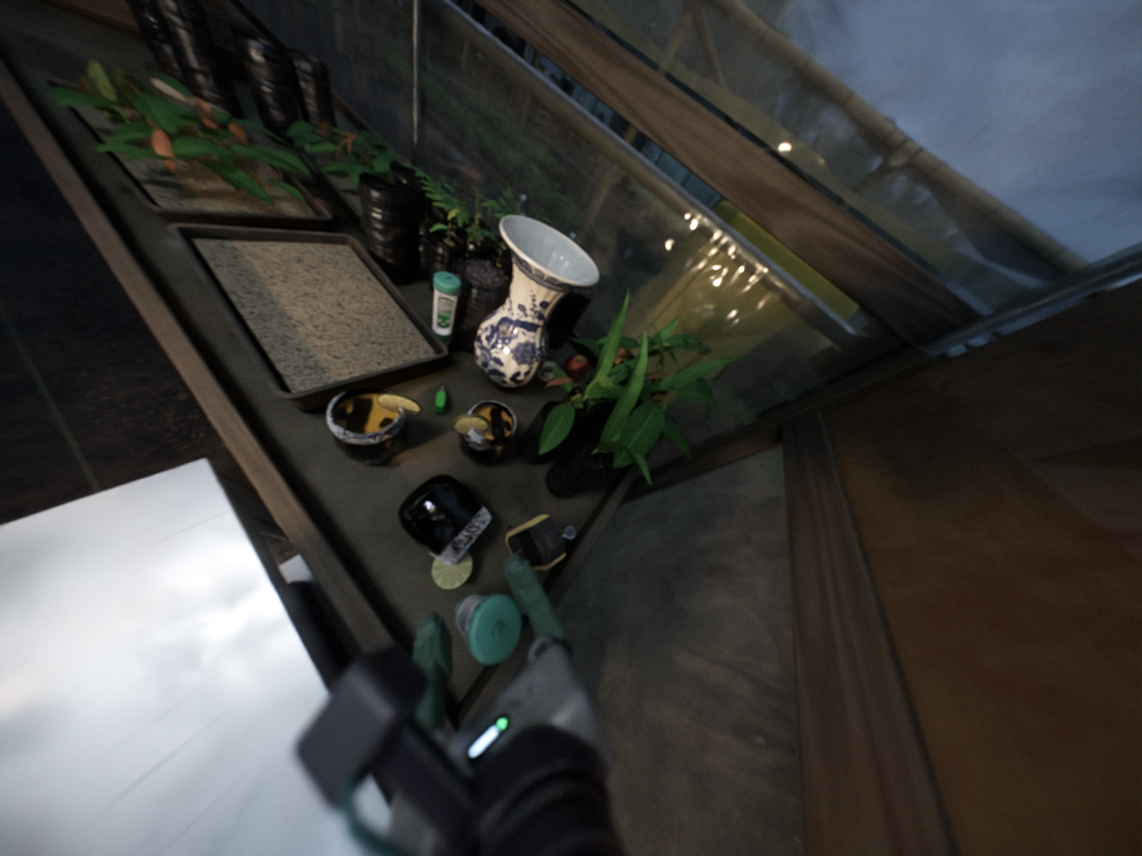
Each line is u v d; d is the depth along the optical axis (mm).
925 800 142
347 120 955
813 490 361
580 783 89
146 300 328
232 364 363
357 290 474
